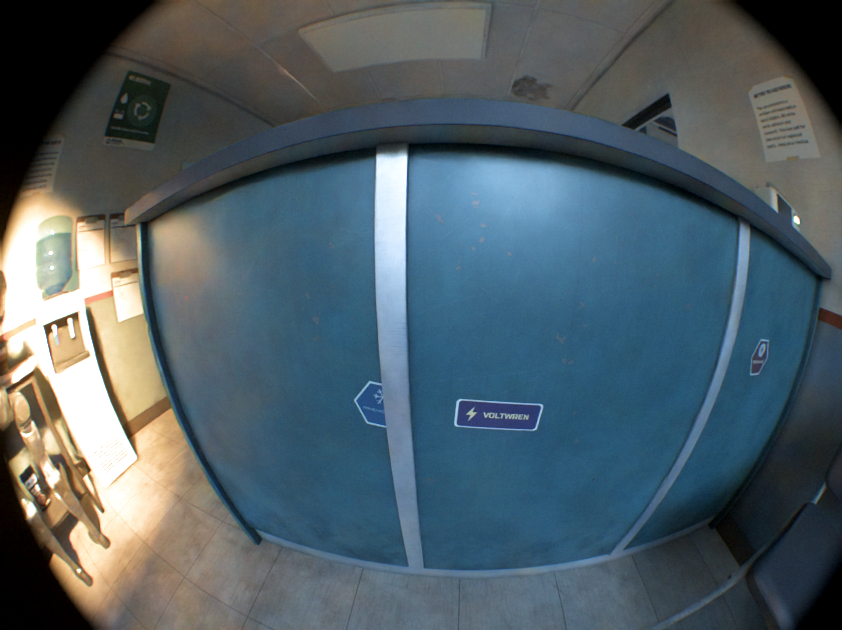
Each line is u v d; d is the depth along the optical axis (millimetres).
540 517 460
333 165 269
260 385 382
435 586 575
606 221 277
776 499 294
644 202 261
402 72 1390
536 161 259
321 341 349
